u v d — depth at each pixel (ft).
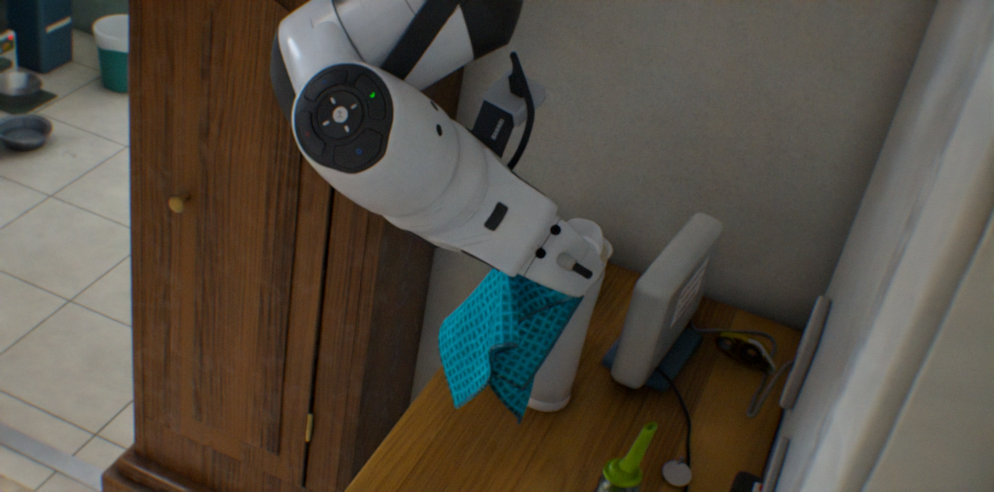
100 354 8.689
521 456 3.888
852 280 3.044
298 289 4.852
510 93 2.962
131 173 4.941
